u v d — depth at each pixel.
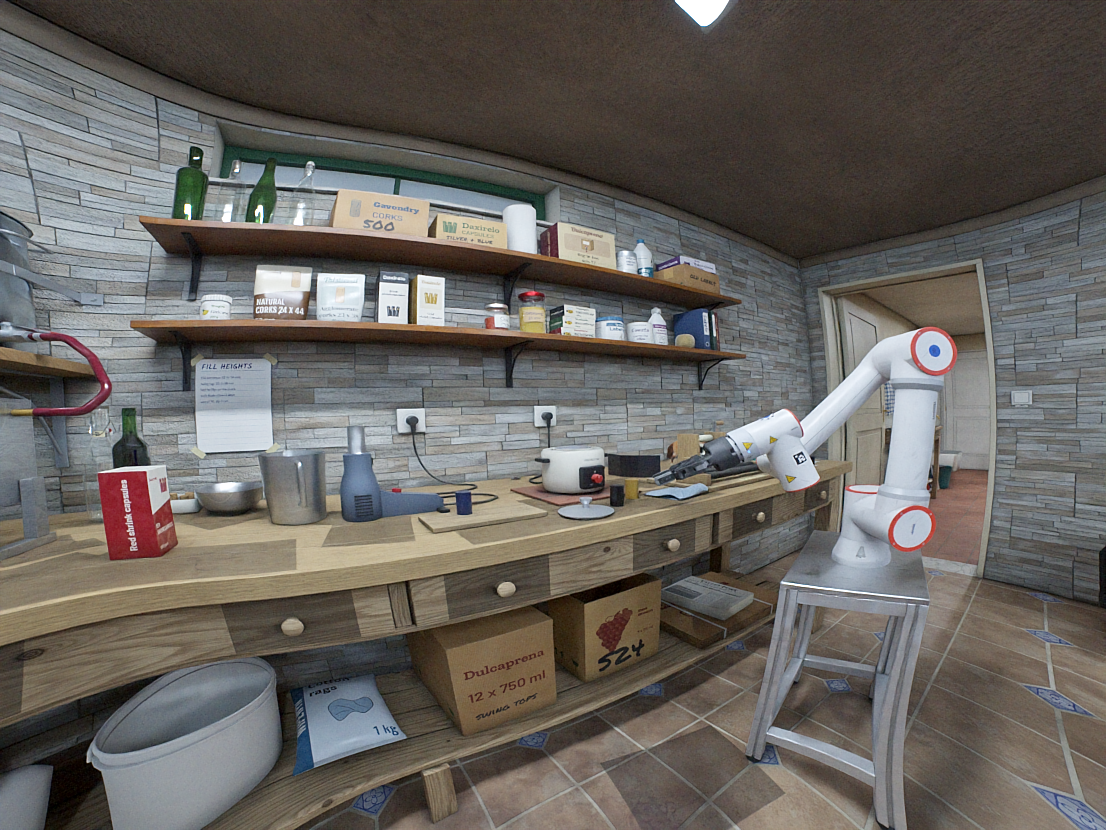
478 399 1.374
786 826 0.664
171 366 0.896
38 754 0.747
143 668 0.419
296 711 0.774
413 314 1.144
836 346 2.494
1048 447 1.451
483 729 0.837
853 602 0.716
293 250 1.007
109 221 0.787
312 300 1.098
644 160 1.453
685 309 1.900
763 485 1.113
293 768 0.662
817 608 1.451
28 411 0.529
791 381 2.413
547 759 0.893
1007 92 0.946
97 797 0.630
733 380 2.089
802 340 2.505
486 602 0.706
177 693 0.683
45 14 0.747
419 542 0.694
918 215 1.642
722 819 0.682
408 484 1.257
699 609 1.398
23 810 0.519
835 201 1.644
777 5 0.721
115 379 0.814
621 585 1.346
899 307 3.548
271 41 0.763
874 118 1.029
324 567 0.553
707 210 1.898
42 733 0.747
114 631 0.405
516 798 0.754
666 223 1.850
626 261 1.512
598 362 1.632
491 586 0.711
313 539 0.688
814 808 0.693
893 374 0.748
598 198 1.632
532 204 1.619
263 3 0.699
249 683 0.773
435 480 1.302
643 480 1.289
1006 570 1.571
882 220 1.765
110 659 0.403
